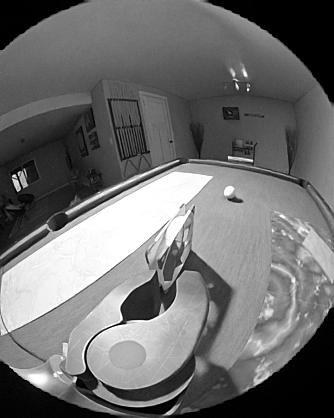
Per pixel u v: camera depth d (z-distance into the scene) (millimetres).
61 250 357
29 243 394
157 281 121
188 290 72
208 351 78
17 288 186
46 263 301
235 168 816
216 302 160
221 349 71
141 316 84
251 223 307
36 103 926
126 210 527
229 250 256
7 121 677
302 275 82
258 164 2387
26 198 3241
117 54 647
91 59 611
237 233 294
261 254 206
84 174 3690
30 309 141
